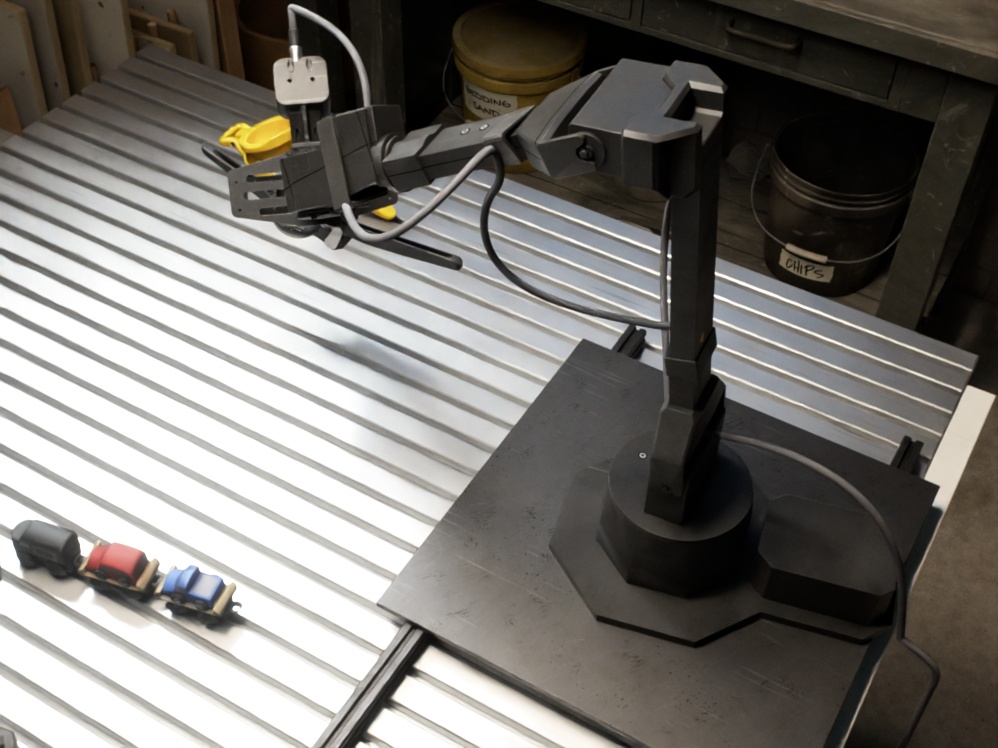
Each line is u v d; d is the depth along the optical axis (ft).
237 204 3.732
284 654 3.538
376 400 4.262
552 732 3.390
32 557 3.689
